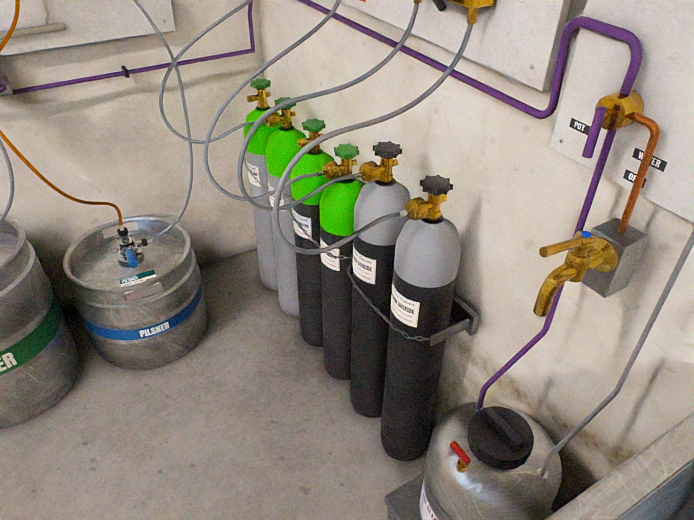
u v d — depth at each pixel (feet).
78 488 4.942
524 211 3.440
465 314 4.154
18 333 4.941
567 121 2.793
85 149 5.785
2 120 5.217
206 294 6.959
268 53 6.083
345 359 5.675
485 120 3.477
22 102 5.221
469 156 3.710
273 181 5.511
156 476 5.039
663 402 3.012
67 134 5.608
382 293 4.459
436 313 3.958
